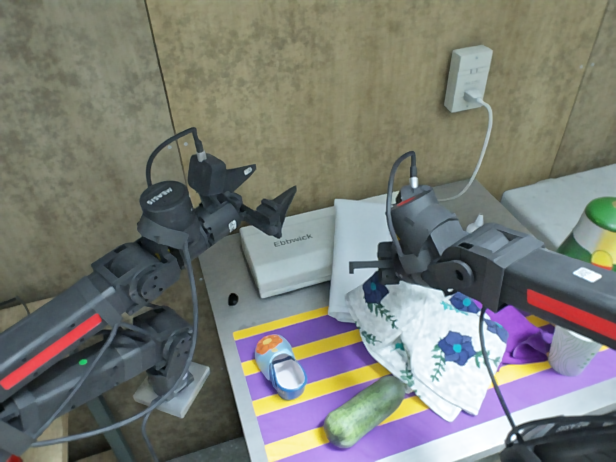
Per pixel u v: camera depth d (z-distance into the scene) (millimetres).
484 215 1156
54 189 947
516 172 1313
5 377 575
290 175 1096
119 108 893
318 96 1000
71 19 786
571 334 775
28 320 611
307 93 989
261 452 767
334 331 928
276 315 961
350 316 888
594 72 1187
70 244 1030
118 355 704
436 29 991
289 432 788
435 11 968
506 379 844
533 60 1111
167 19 829
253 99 961
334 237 953
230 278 1036
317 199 1160
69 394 630
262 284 954
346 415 748
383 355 848
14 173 906
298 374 857
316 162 1096
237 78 926
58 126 879
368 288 838
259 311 969
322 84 987
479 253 520
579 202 1179
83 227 1016
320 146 1074
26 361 586
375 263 708
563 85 1182
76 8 779
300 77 964
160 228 655
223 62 900
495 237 545
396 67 1015
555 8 1047
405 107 1081
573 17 1075
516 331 907
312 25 910
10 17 760
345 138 1081
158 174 995
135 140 938
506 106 1167
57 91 844
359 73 997
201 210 725
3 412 599
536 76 1140
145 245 705
